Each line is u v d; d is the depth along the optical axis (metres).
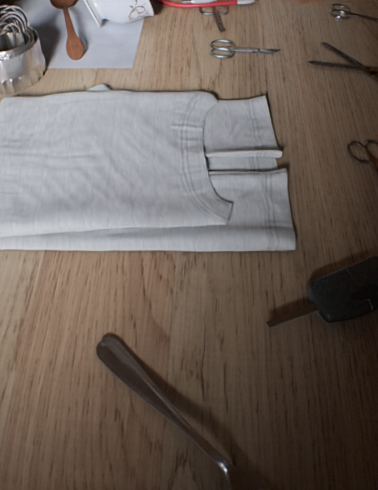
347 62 0.554
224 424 0.302
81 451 0.289
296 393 0.315
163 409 0.299
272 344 0.337
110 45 0.561
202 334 0.341
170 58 0.544
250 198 0.411
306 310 0.343
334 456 0.289
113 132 0.449
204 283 0.366
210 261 0.378
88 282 0.364
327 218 0.406
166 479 0.280
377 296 0.345
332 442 0.294
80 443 0.292
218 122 0.469
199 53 0.552
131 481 0.279
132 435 0.297
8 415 0.300
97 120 0.459
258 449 0.292
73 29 0.551
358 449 0.291
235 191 0.415
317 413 0.306
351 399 0.312
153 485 0.278
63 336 0.337
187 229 0.386
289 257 0.381
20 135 0.445
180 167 0.425
